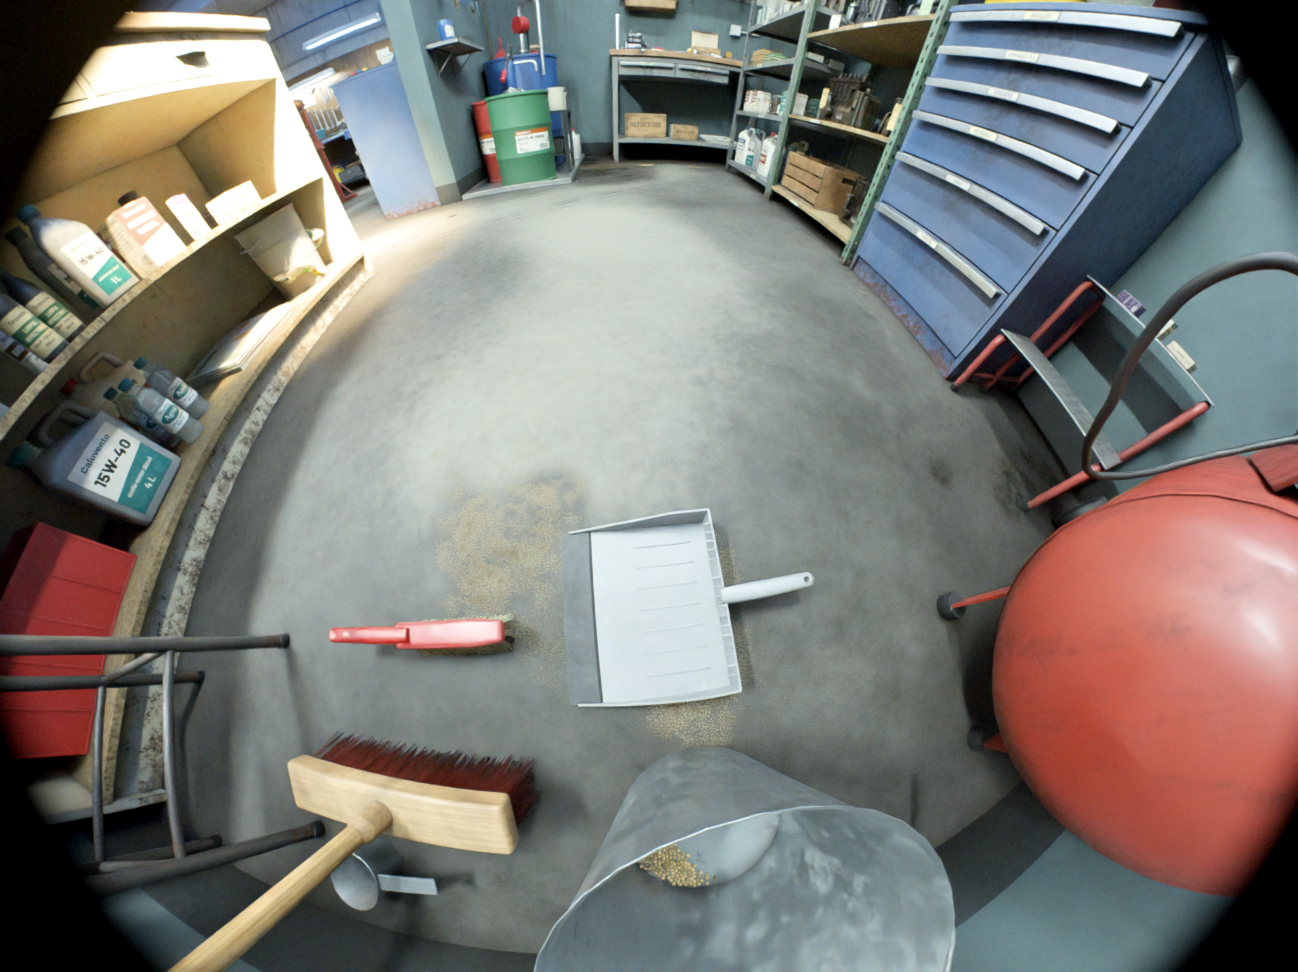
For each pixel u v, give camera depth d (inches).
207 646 7.01
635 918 6.46
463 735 12.08
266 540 15.15
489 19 36.98
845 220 43.18
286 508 16.66
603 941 4.82
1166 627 2.67
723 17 44.76
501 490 19.07
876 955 3.21
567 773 11.85
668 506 19.29
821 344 28.69
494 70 43.30
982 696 13.46
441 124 38.70
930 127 18.52
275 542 15.23
